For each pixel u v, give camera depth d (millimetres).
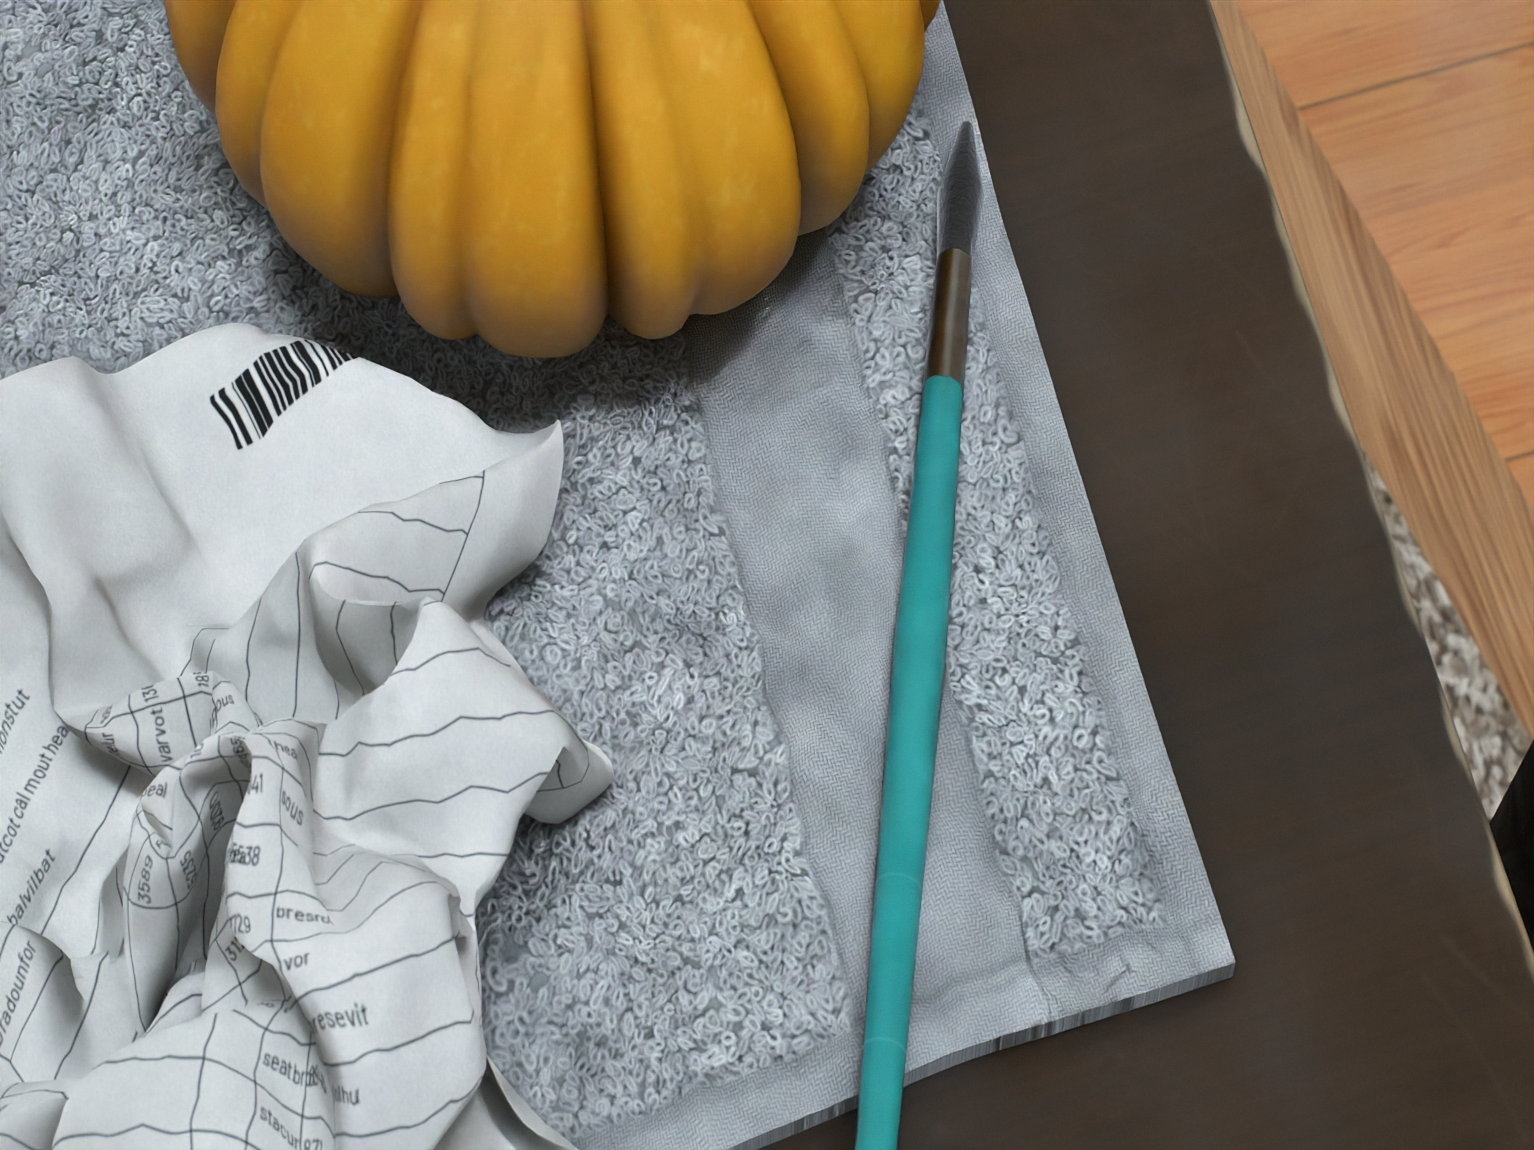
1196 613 535
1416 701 528
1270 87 1715
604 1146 492
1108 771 518
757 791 517
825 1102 495
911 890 500
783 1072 497
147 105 572
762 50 507
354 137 506
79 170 566
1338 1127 498
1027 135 574
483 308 513
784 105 511
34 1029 487
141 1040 454
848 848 513
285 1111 456
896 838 503
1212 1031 505
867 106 523
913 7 525
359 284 526
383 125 506
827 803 516
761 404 547
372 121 505
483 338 527
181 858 468
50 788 510
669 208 505
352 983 447
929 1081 501
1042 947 506
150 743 503
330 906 461
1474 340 1654
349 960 448
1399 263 1673
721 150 505
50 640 517
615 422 545
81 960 502
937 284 548
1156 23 584
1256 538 541
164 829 483
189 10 524
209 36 525
